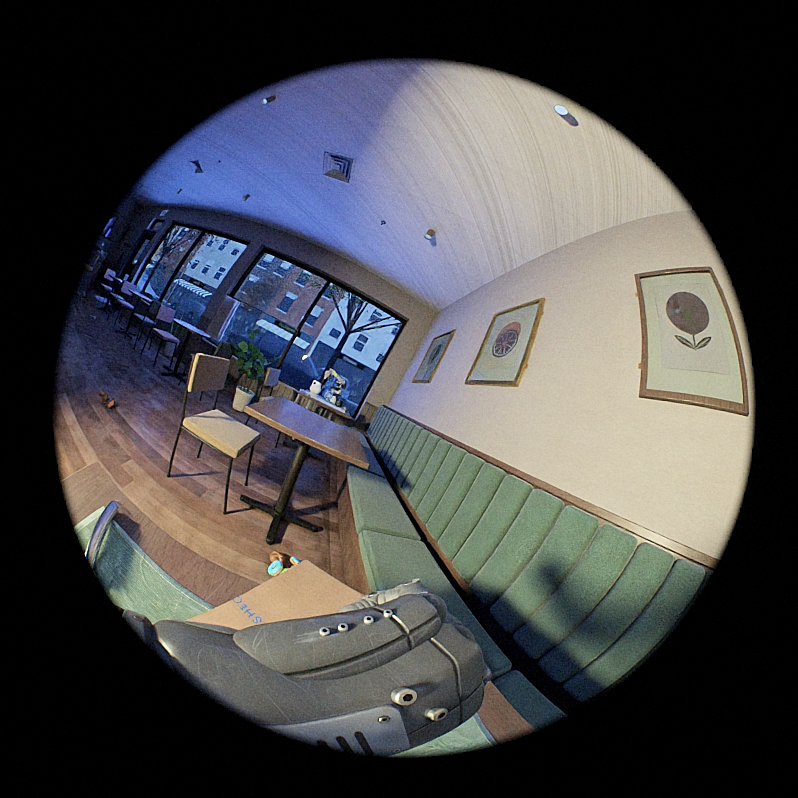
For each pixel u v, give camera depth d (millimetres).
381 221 1997
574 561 386
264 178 1266
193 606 65
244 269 2625
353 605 69
